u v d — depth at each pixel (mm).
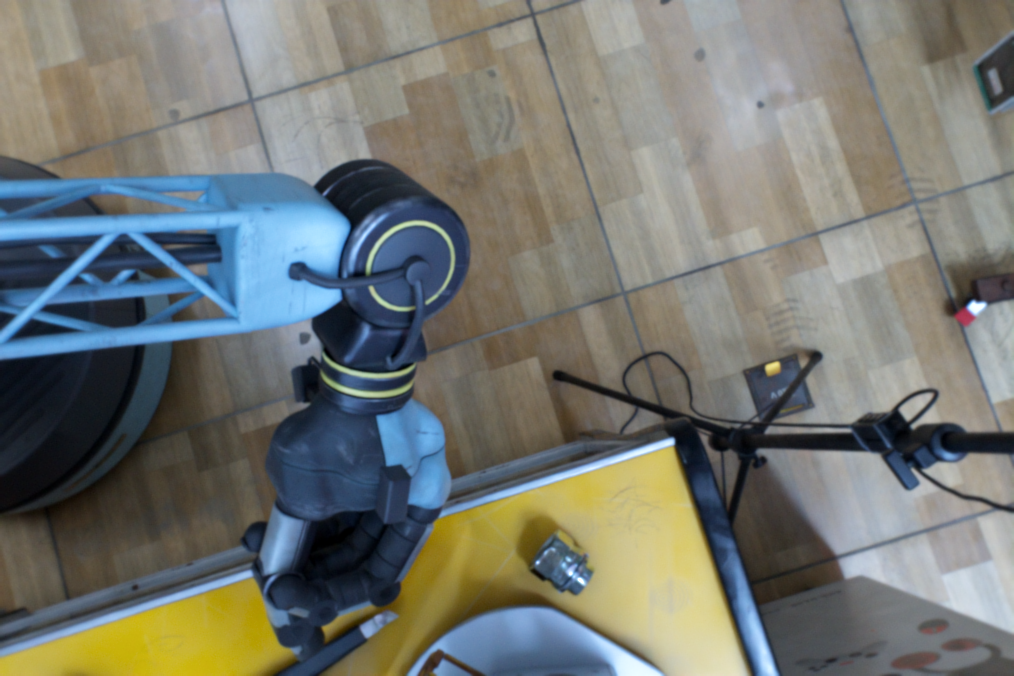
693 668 744
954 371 1809
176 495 1818
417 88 1895
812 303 1830
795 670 1294
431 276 555
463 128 1884
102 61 1916
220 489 1817
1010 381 1805
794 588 1773
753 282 1837
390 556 637
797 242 1843
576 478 762
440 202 545
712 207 1855
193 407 1836
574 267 1848
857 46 1883
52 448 1553
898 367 1813
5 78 1917
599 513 759
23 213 469
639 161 1868
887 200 1848
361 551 663
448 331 1840
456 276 567
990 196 1844
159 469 1824
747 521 1788
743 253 1843
